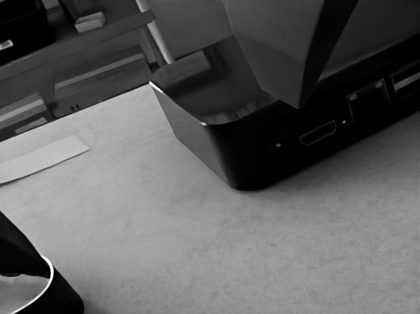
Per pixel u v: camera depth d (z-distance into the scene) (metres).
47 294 0.182
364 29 0.233
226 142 0.210
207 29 2.363
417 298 0.162
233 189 0.229
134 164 0.268
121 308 0.193
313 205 0.207
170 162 0.260
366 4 0.253
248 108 0.209
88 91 1.882
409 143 0.219
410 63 0.225
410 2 0.241
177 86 0.242
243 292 0.183
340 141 0.225
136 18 1.684
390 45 0.215
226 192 0.229
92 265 0.217
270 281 0.183
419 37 0.217
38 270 0.093
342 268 0.179
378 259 0.177
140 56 1.968
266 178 0.220
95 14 1.781
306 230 0.197
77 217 0.246
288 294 0.177
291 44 0.093
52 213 0.254
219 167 0.226
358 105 0.236
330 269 0.180
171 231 0.219
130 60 1.966
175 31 2.334
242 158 0.213
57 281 0.188
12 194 0.279
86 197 0.257
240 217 0.213
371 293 0.168
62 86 1.959
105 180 0.264
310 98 0.211
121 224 0.232
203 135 0.219
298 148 0.223
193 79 0.243
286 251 0.192
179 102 0.229
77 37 1.672
